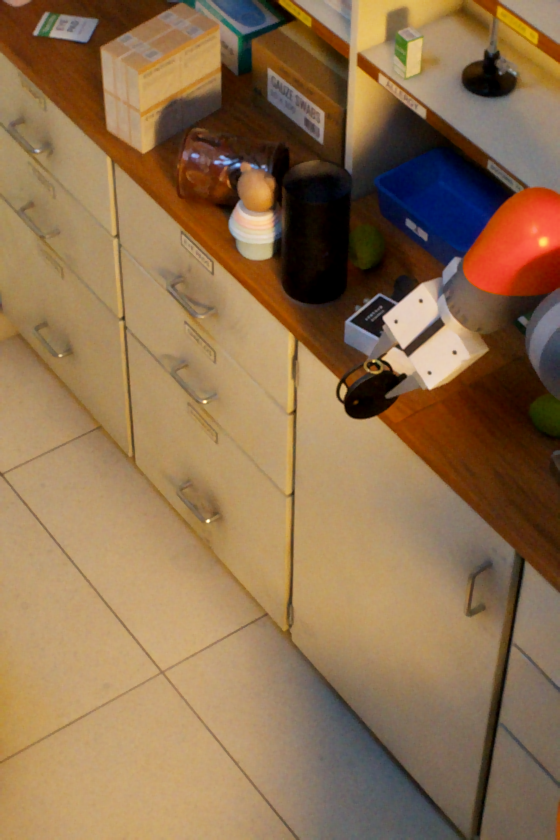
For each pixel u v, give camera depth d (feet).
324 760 10.578
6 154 11.290
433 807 10.367
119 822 10.282
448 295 7.623
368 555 9.366
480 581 8.467
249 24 10.211
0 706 10.820
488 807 9.445
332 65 9.633
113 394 11.509
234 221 9.078
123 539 11.721
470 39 8.925
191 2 10.405
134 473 12.117
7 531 11.759
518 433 8.382
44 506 11.910
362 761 10.575
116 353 11.159
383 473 8.829
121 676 10.978
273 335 9.202
